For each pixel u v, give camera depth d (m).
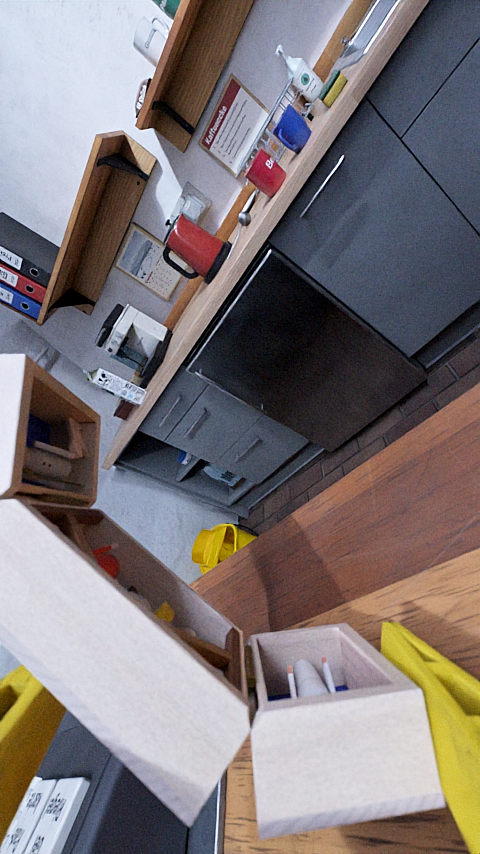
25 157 1.394
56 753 0.211
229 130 1.312
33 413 0.113
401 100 0.851
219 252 1.298
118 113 1.303
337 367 1.335
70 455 0.109
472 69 0.814
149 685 0.067
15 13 1.137
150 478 1.869
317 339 1.253
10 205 1.507
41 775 0.209
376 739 0.066
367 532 0.145
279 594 0.173
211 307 1.171
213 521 2.100
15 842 0.165
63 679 0.066
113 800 0.138
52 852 0.133
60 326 1.897
